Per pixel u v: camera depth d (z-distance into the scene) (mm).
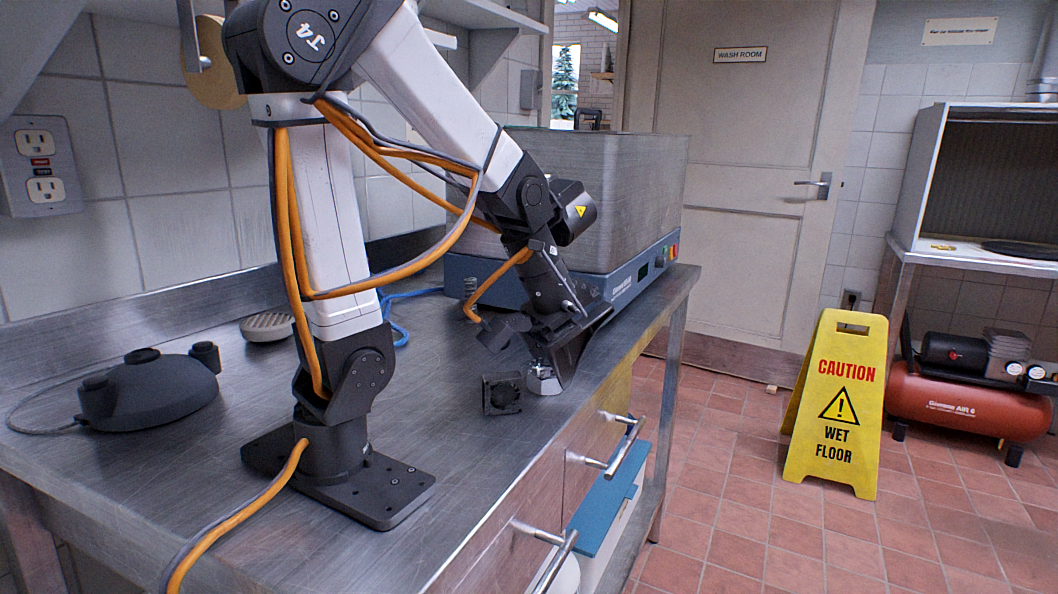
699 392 2585
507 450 563
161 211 788
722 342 2741
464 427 602
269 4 348
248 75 404
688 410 2412
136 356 598
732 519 1737
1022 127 2039
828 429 1892
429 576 402
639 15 2568
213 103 560
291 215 398
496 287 960
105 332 723
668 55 2557
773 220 2497
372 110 1133
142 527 450
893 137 2348
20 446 538
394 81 444
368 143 423
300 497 481
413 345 820
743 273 2622
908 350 2145
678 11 2490
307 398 482
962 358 2094
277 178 379
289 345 803
